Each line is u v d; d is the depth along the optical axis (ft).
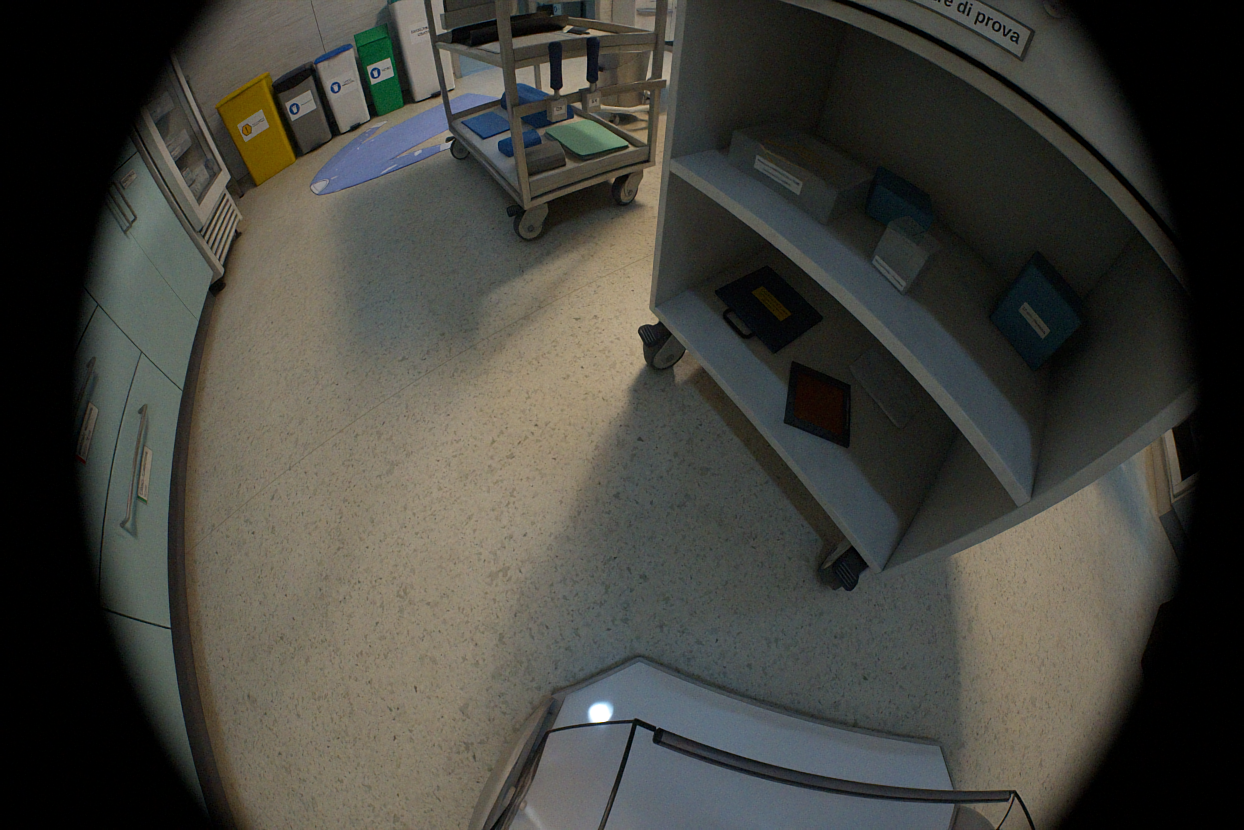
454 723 1.516
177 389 1.914
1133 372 0.499
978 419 0.924
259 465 2.101
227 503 1.895
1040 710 1.362
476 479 2.243
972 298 1.271
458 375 2.633
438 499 2.154
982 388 0.995
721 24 1.149
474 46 2.638
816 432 1.922
